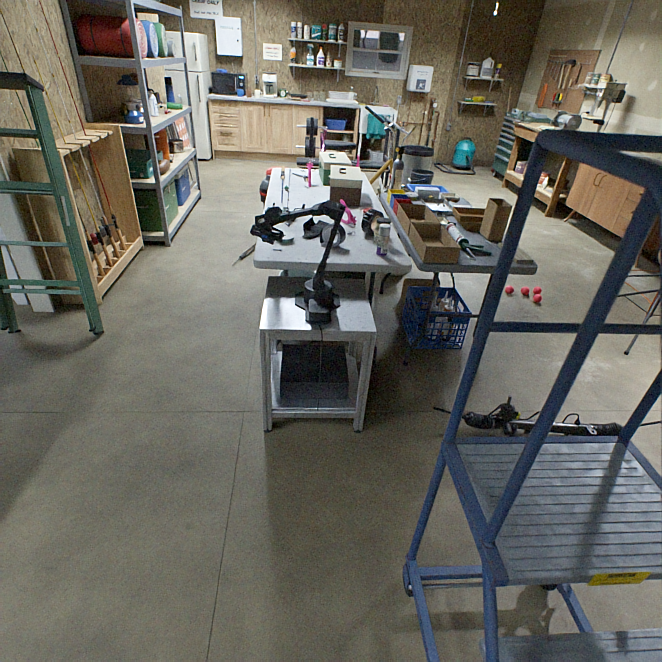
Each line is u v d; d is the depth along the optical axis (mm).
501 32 6492
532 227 4894
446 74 6757
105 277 2956
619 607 1469
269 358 1778
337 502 1741
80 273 2389
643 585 1538
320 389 2005
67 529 1574
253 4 6098
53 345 2488
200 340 2624
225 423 2064
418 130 7195
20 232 2478
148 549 1532
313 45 6422
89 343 2526
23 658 1243
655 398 1058
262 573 1487
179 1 6023
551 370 2598
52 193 2197
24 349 2440
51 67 2719
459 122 7168
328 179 3032
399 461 1938
